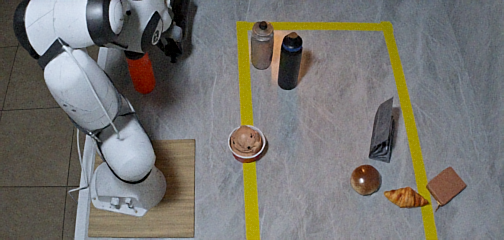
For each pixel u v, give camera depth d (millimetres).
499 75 1387
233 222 1348
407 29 1711
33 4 816
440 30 1713
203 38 1677
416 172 1424
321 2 1769
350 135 1488
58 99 864
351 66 1621
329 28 1704
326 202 1378
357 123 1510
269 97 1556
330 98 1556
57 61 831
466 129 1500
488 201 1371
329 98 1556
